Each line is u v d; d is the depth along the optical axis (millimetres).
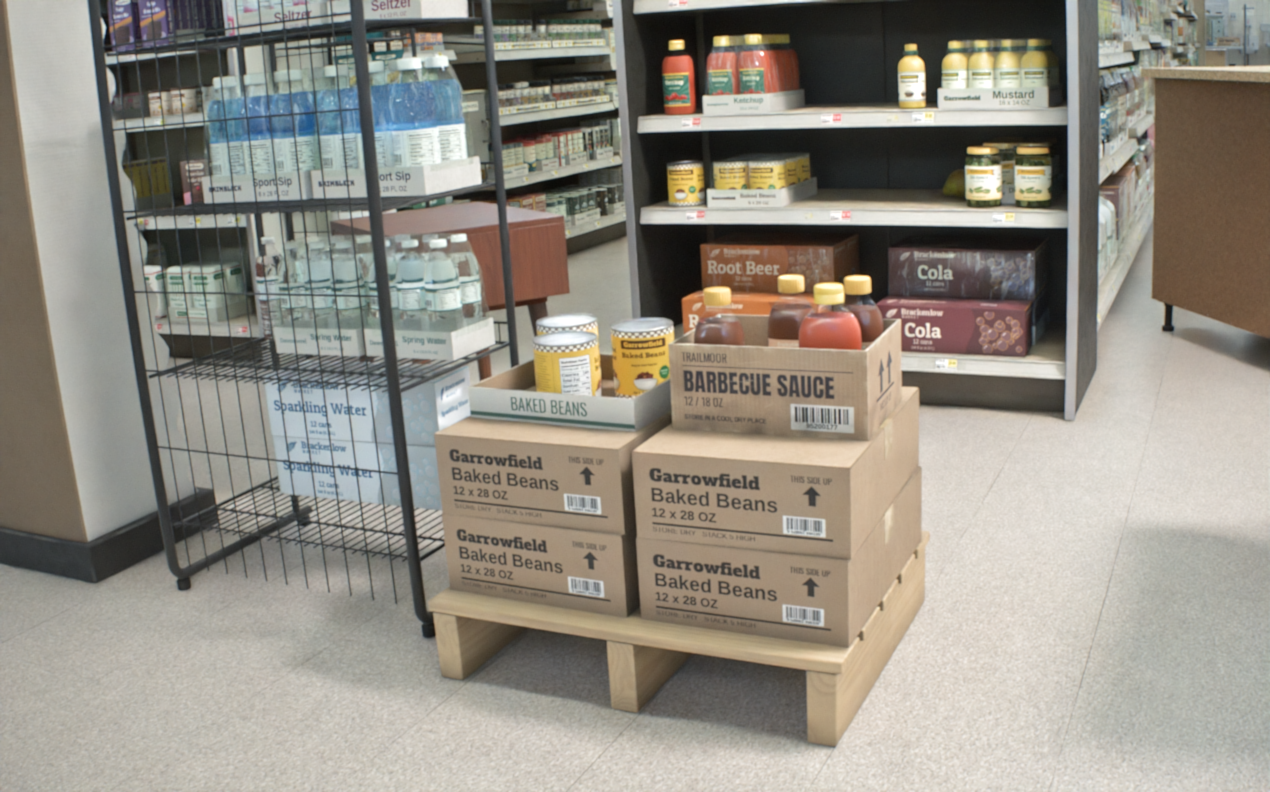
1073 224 3055
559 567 1948
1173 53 10884
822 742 1772
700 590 1850
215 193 2376
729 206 3509
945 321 3309
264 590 2444
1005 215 3164
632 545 1917
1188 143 3779
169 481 2709
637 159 3575
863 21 3651
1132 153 5342
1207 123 3662
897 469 1965
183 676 2092
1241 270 3583
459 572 2041
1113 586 2212
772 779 1699
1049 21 3422
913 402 2043
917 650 2038
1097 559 2334
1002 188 3284
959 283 3419
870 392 1810
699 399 1903
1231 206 3595
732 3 3359
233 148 2352
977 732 1774
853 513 1735
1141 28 6642
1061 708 1817
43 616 2360
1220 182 3636
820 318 1834
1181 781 1598
